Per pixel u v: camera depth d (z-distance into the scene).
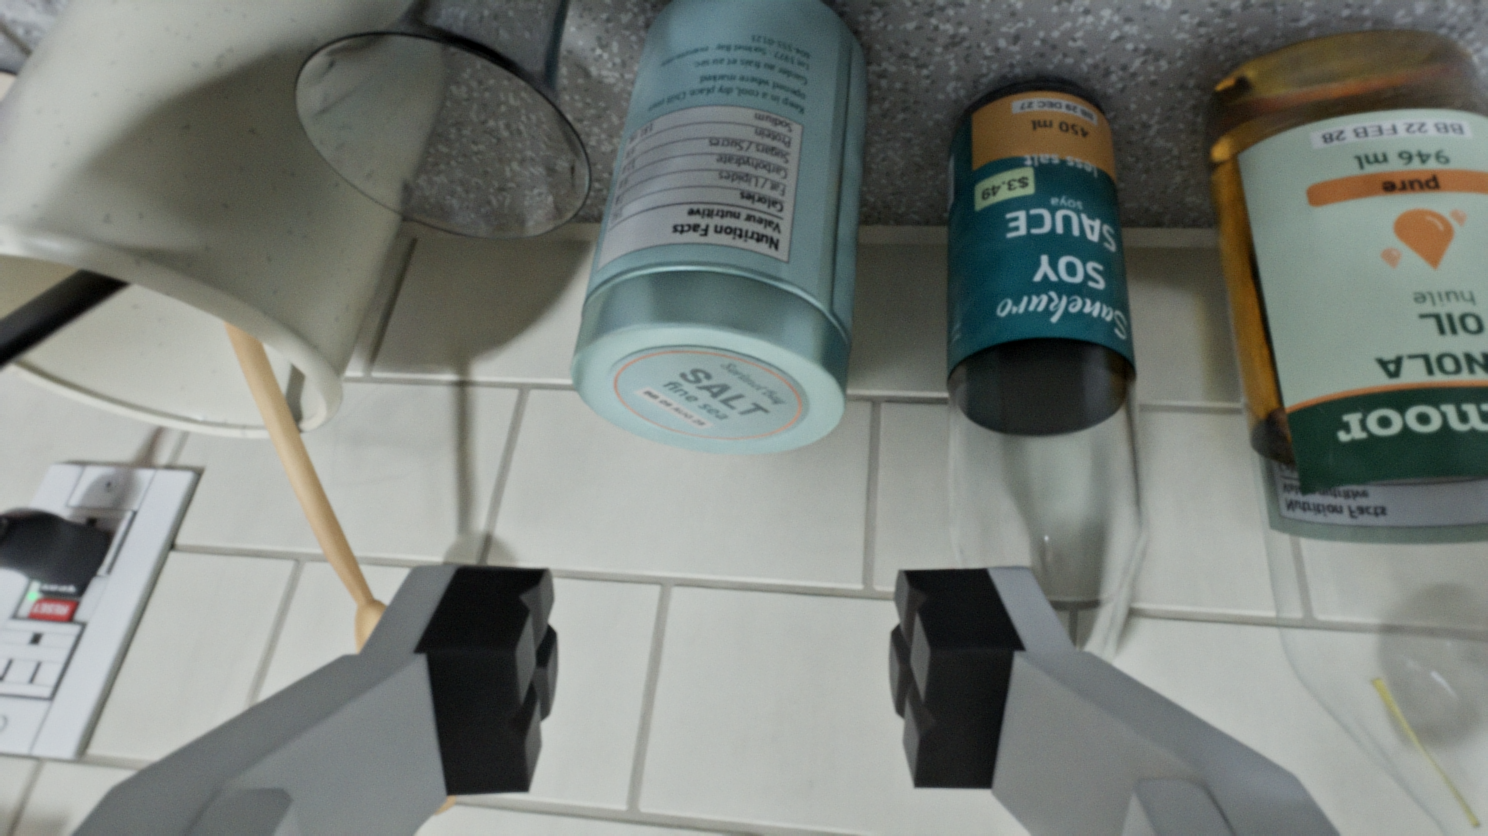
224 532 0.360
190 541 0.360
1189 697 0.292
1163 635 0.302
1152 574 0.312
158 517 0.360
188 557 0.356
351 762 0.075
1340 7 0.273
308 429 0.292
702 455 0.353
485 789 0.088
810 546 0.330
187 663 0.335
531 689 0.091
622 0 0.297
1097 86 0.310
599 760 0.303
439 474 0.361
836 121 0.272
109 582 0.349
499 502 0.354
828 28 0.282
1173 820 0.064
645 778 0.299
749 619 0.320
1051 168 0.284
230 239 0.233
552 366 0.380
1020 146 0.291
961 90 0.317
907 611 0.095
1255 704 0.289
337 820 0.075
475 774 0.087
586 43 0.315
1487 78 0.291
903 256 0.387
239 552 0.356
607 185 0.383
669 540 0.337
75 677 0.332
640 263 0.235
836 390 0.245
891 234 0.390
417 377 0.386
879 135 0.341
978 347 0.267
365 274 0.280
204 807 0.062
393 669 0.078
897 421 0.350
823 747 0.297
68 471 0.375
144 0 0.247
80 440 0.389
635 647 0.320
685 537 0.337
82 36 0.241
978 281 0.278
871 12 0.291
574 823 0.294
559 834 0.293
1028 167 0.286
